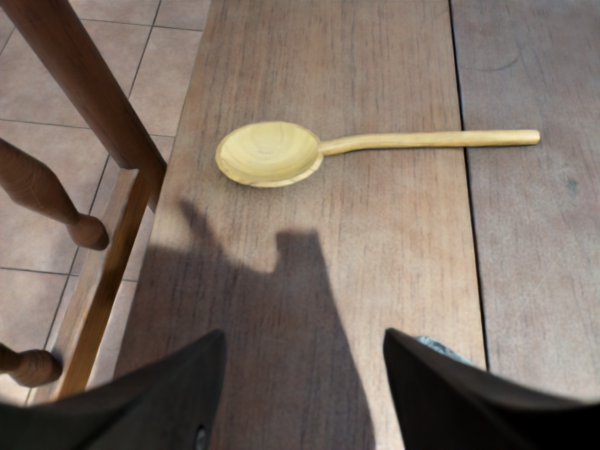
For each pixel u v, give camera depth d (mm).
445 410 86
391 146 229
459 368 89
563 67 281
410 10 298
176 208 223
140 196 382
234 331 197
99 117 313
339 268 213
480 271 217
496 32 293
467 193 236
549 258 221
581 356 200
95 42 1273
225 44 276
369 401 187
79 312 318
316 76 268
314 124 251
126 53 1259
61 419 53
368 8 297
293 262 213
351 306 205
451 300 209
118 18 1320
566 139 255
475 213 231
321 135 248
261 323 199
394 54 279
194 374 105
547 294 212
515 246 223
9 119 1138
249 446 177
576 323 207
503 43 289
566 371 197
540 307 209
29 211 1024
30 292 940
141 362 190
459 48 285
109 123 321
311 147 230
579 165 248
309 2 297
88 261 336
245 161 232
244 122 250
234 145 229
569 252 223
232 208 225
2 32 1273
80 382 318
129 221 367
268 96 259
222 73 265
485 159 246
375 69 273
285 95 260
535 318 207
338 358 194
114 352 894
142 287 204
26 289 943
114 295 354
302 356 194
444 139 233
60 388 296
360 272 213
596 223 231
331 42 281
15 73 1207
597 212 234
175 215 222
